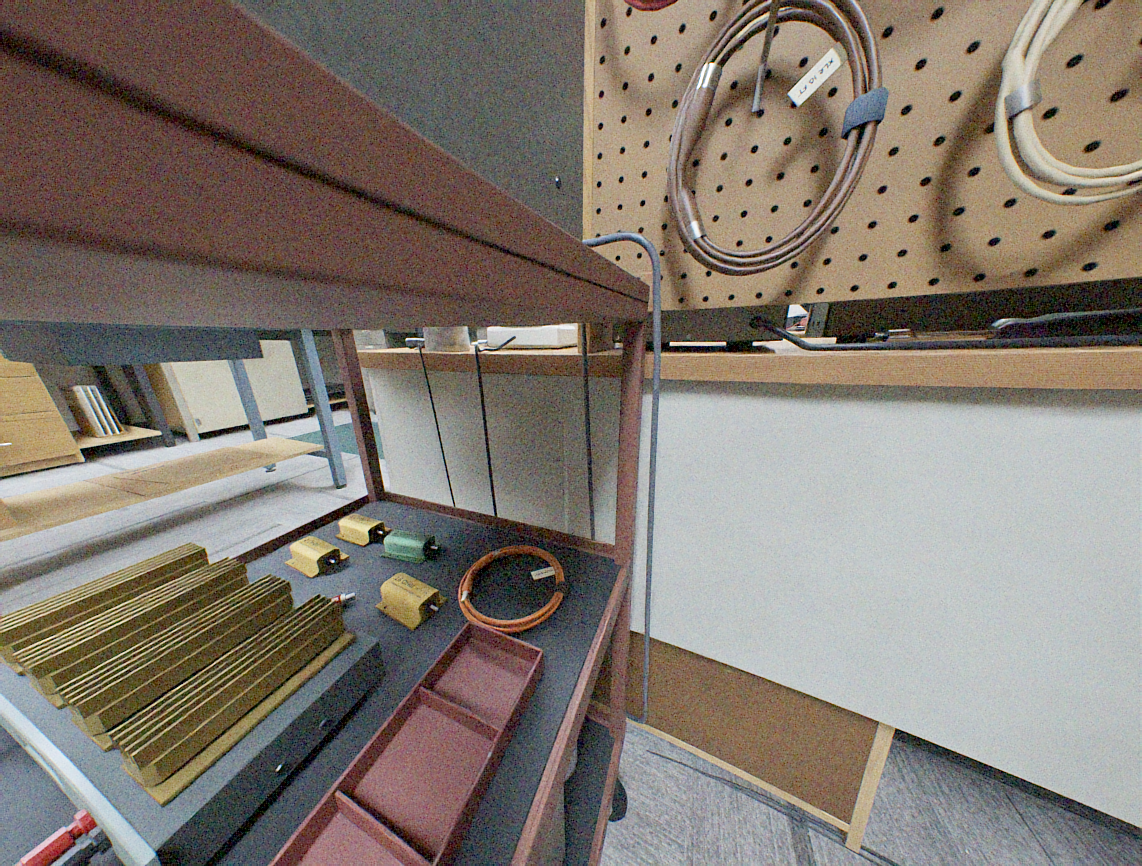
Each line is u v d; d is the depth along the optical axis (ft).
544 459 1.818
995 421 1.086
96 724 0.758
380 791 0.777
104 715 0.761
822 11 0.878
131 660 0.814
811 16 0.911
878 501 1.257
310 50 0.307
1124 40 0.827
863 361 1.109
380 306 0.390
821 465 1.294
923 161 0.960
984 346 1.048
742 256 1.034
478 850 0.700
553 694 0.966
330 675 0.872
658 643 1.929
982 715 1.335
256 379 9.432
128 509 5.364
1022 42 0.787
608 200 1.278
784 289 1.143
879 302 1.394
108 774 0.722
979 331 1.144
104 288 0.260
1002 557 1.175
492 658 1.057
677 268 1.249
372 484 2.039
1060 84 0.863
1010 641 1.236
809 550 1.398
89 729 0.756
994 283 0.972
